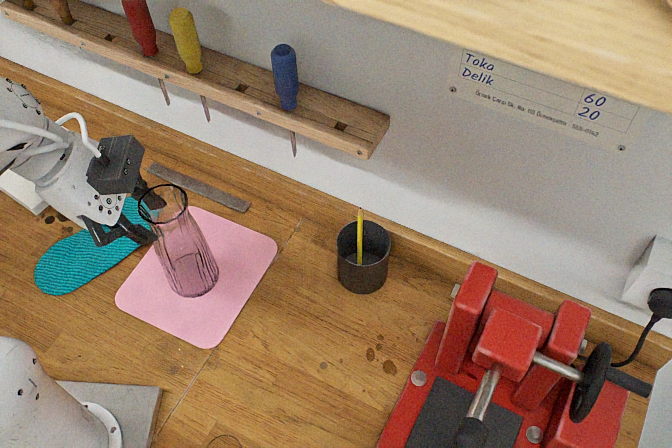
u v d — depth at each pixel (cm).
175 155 113.3
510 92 67.7
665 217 71.2
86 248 103.8
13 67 119.2
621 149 66.1
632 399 89.4
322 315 97.3
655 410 105.1
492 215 86.1
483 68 67.0
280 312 97.7
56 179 73.8
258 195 109.7
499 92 68.4
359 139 77.7
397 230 97.6
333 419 88.4
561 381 89.4
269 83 83.4
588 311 72.6
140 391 89.2
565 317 72.2
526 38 26.0
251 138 100.9
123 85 107.7
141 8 79.7
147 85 103.8
